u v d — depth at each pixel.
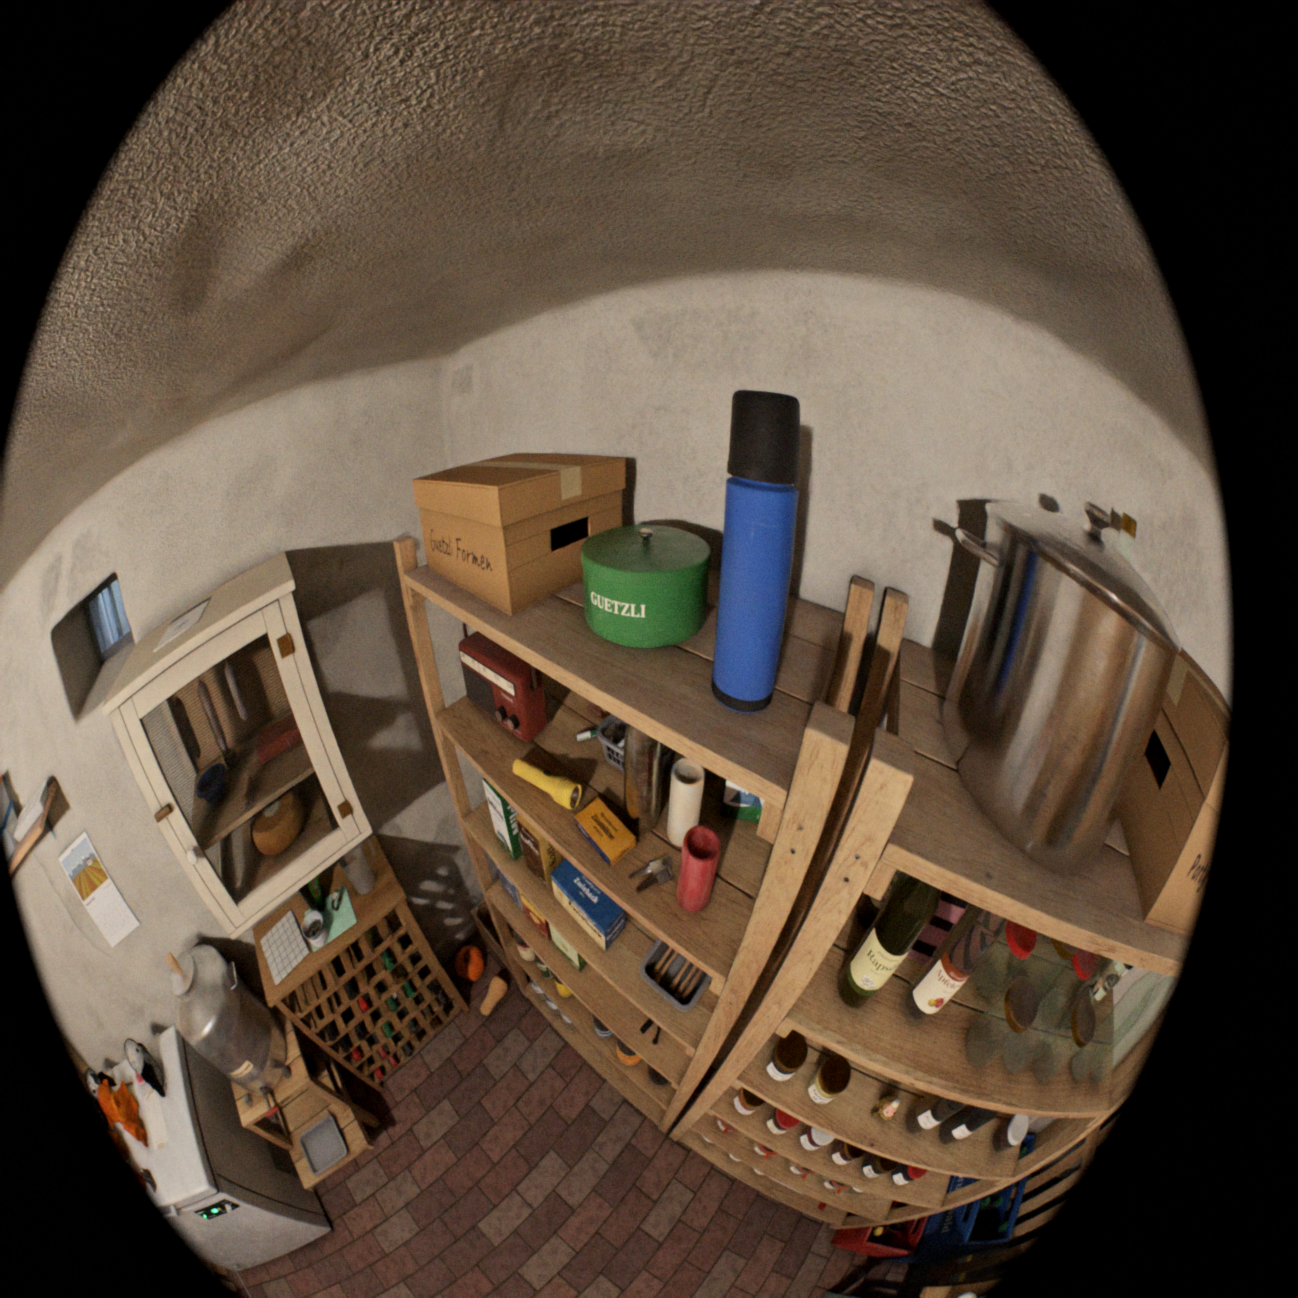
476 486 0.567
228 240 0.133
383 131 0.136
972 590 0.426
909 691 0.415
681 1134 0.987
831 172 0.197
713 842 0.537
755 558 0.344
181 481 0.552
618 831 0.671
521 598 0.620
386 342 0.734
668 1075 0.796
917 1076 0.272
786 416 0.294
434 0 0.051
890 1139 0.349
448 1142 1.039
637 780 0.636
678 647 0.529
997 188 0.083
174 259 0.088
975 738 0.268
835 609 0.607
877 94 0.088
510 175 0.249
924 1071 0.272
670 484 0.755
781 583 0.353
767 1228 0.700
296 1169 0.586
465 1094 1.239
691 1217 0.817
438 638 1.440
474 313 0.704
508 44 0.100
